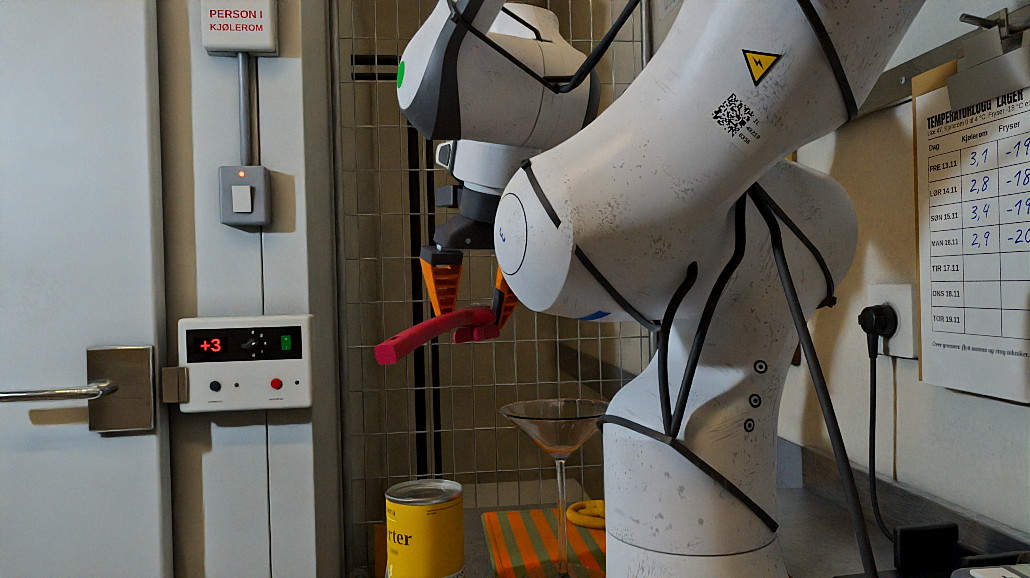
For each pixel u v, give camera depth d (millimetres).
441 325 745
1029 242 631
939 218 741
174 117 1302
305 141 1337
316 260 1431
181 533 1306
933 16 797
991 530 708
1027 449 687
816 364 379
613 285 420
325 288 1547
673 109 392
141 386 1214
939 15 788
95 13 1224
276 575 1326
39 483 1217
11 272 1211
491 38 630
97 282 1226
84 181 1223
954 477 785
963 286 710
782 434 1166
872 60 363
